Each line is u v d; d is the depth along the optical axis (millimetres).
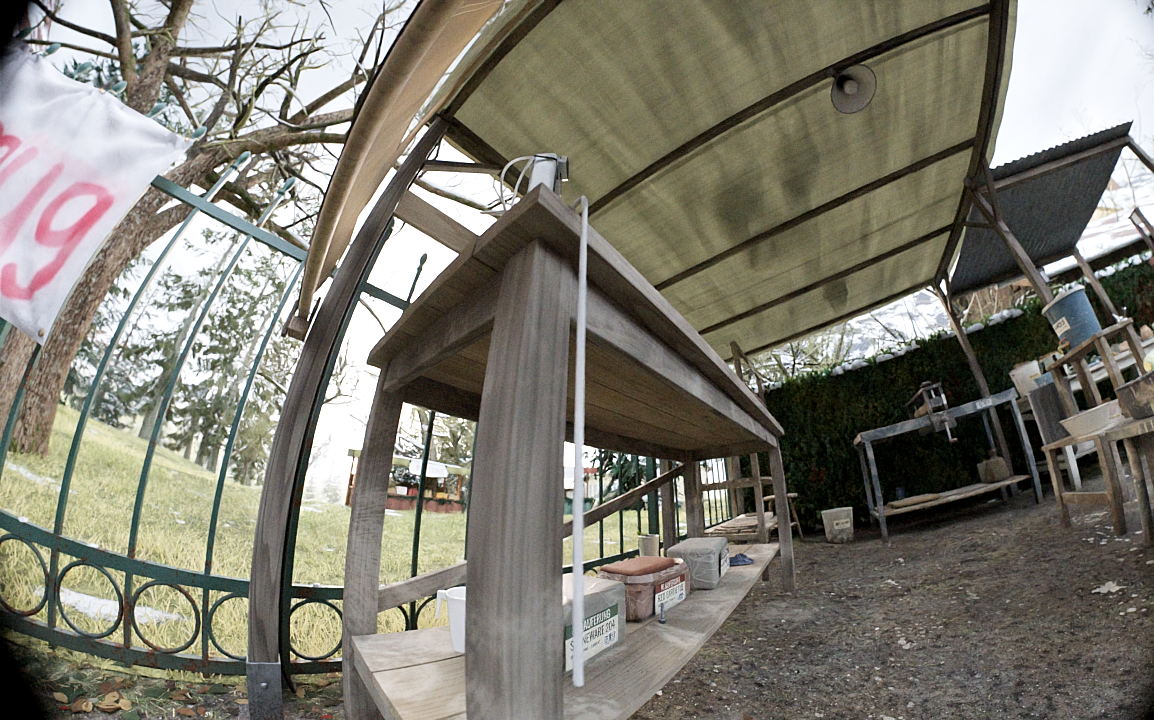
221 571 592
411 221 842
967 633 365
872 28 718
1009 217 1254
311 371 537
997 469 1227
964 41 588
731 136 1285
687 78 1044
